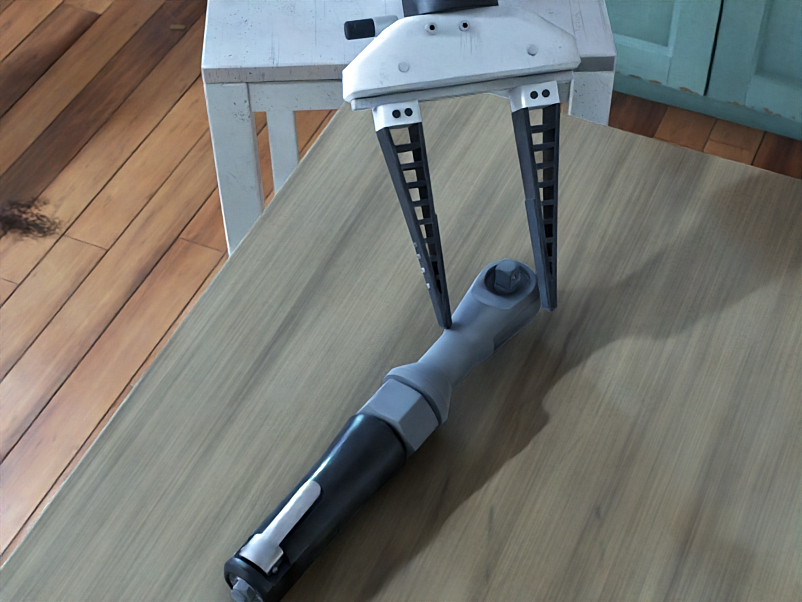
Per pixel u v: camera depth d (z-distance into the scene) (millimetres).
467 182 893
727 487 734
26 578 701
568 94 1023
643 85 2262
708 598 690
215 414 770
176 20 2435
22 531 1733
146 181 2159
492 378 785
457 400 775
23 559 708
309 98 1016
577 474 740
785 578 697
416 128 752
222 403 775
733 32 2061
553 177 766
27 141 2224
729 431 758
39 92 2307
